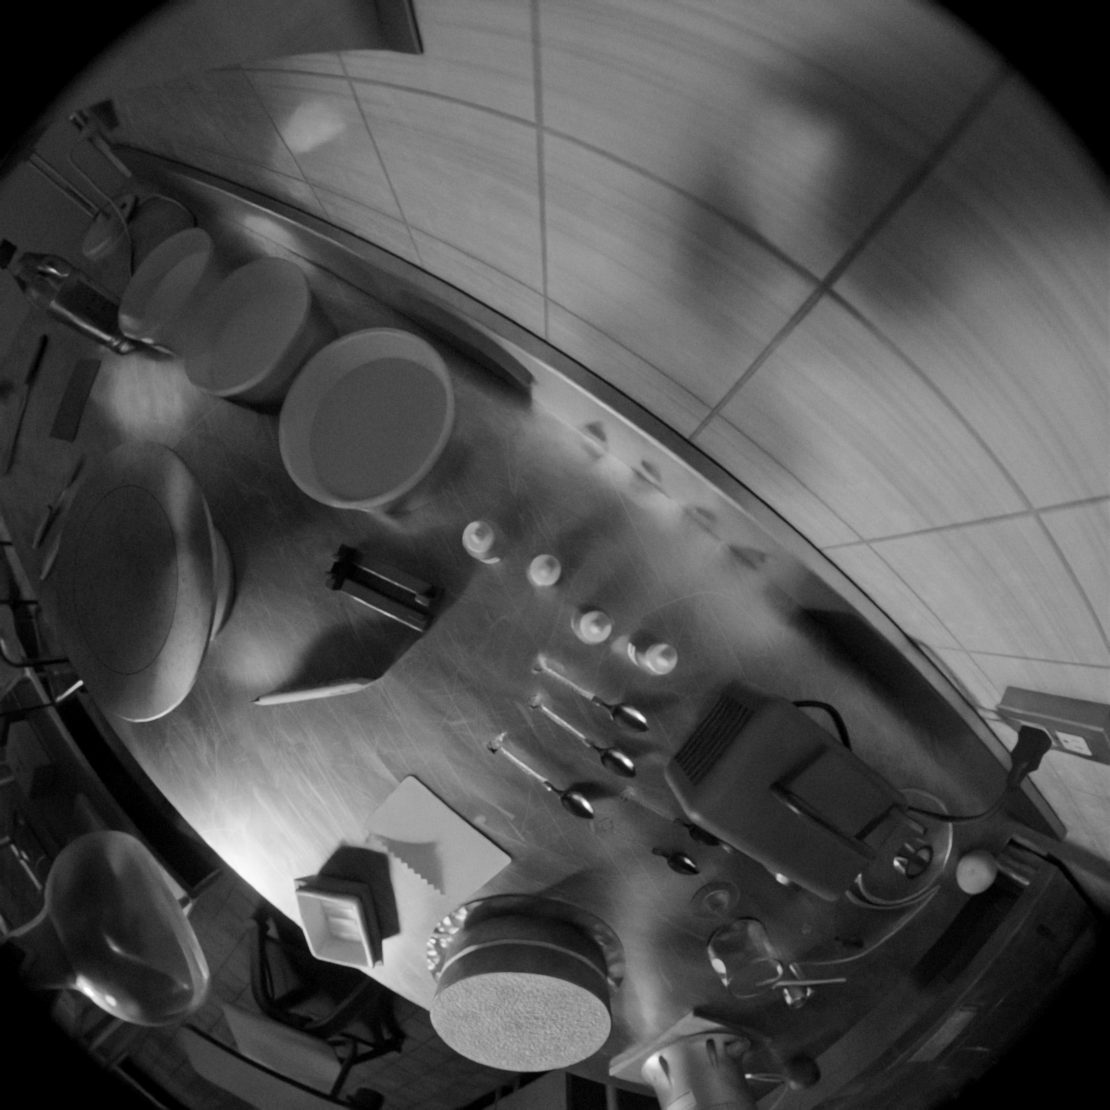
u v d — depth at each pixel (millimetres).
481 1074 1209
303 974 1166
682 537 460
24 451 488
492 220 253
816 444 247
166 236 509
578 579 459
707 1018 404
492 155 192
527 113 152
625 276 233
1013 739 313
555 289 291
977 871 373
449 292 378
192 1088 1137
